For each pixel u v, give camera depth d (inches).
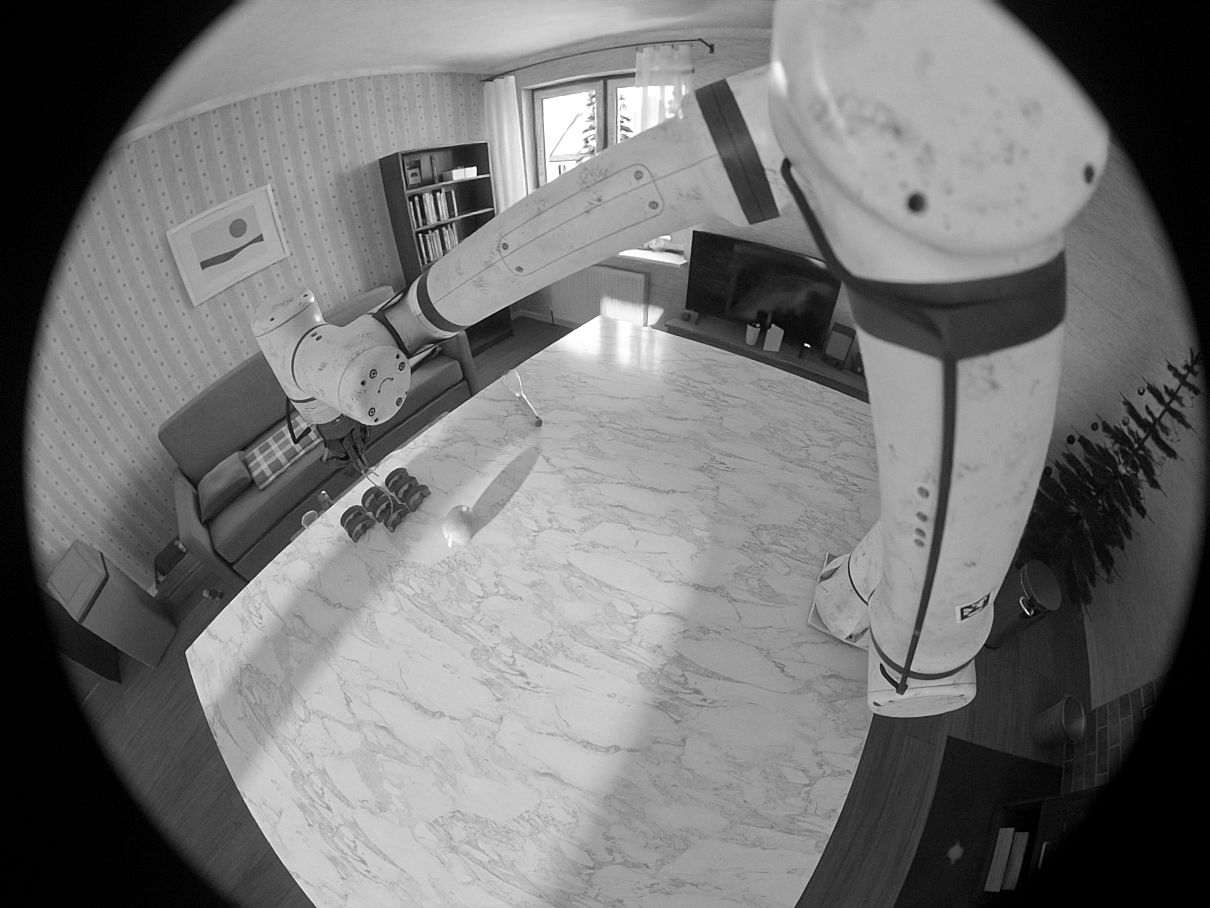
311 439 64.24
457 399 92.76
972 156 2.32
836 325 77.45
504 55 66.31
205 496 48.23
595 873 13.09
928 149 2.58
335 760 15.98
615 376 48.21
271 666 19.71
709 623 25.22
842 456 37.70
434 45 48.66
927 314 4.52
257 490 55.56
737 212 9.50
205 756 28.15
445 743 18.46
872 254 4.93
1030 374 3.98
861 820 31.65
